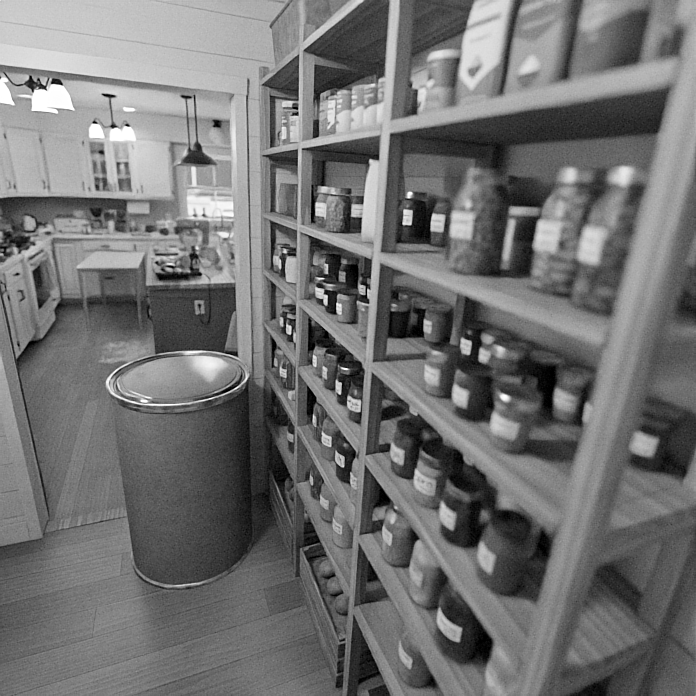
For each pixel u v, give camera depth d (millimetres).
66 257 5792
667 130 418
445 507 871
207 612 1868
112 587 1957
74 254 5820
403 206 1159
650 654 747
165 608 1875
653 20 491
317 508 1738
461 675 902
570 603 585
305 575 1885
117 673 1622
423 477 959
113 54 1691
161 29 1720
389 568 1145
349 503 1371
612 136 770
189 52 1777
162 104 4972
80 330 5076
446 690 875
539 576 821
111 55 1690
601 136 777
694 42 392
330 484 1453
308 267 1583
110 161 5998
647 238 444
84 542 2186
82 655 1676
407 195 1254
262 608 1899
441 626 923
